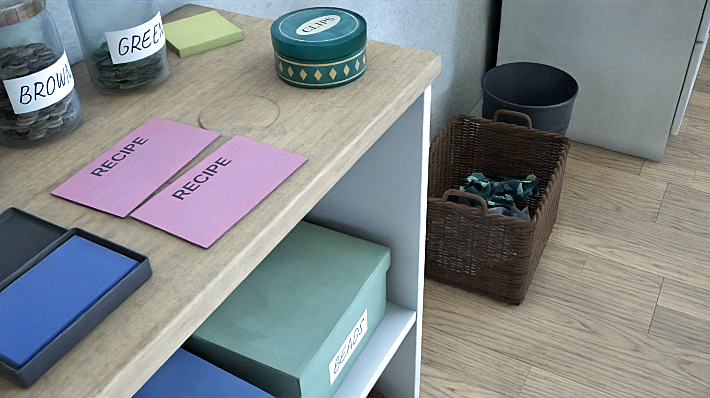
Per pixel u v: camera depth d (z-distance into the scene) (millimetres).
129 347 411
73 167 567
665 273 1572
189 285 452
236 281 479
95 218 512
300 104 638
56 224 495
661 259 1609
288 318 768
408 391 1042
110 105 649
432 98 1728
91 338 418
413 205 819
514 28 1915
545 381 1345
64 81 586
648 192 1815
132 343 414
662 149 1897
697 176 1864
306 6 1098
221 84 674
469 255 1561
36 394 385
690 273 1569
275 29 663
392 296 934
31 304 423
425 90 721
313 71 648
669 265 1592
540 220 1435
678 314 1471
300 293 799
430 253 1526
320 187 552
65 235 473
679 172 1882
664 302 1500
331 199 885
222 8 917
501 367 1376
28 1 534
